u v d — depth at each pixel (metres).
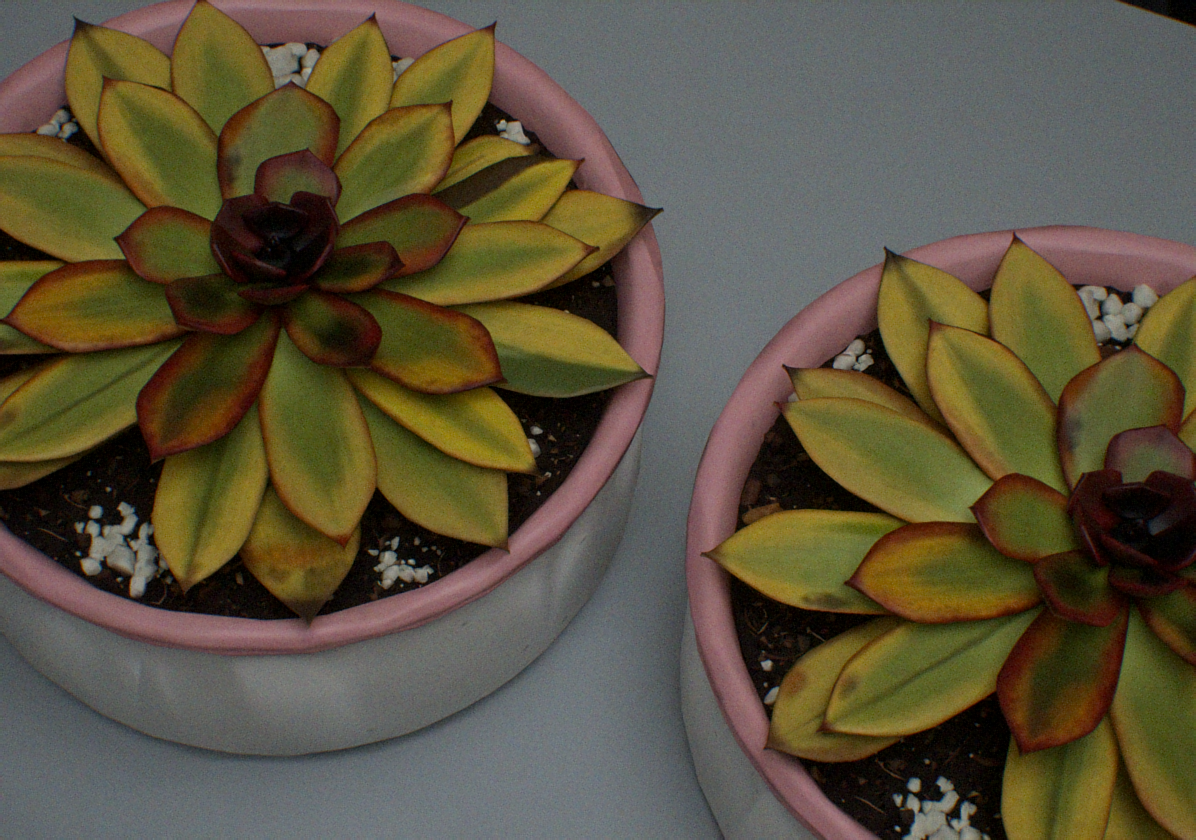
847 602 0.411
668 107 0.531
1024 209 0.521
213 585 0.422
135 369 0.425
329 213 0.425
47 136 0.451
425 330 0.424
